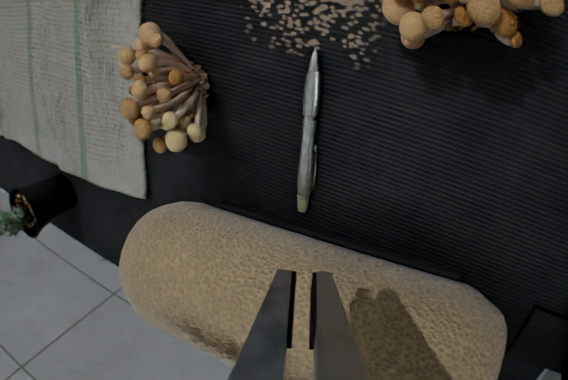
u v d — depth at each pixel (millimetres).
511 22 193
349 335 150
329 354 141
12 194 519
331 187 372
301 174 365
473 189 314
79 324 593
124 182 489
